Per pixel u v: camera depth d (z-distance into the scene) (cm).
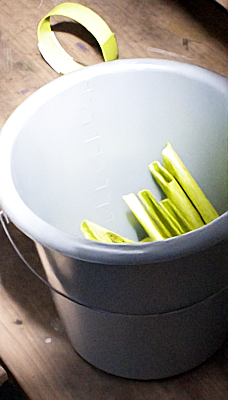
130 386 122.1
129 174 125.7
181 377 122.4
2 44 162.1
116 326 112.4
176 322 112.0
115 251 98.7
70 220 125.7
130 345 115.1
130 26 162.4
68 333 121.8
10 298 131.3
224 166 118.7
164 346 115.4
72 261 105.0
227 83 111.8
